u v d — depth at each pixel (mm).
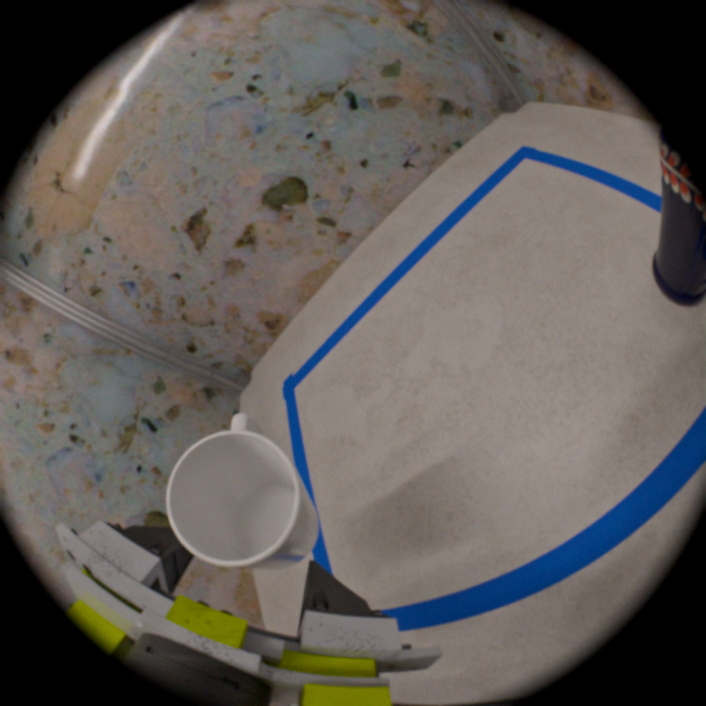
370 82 344
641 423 133
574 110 246
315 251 596
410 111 403
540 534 166
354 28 239
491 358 284
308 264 613
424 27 239
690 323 104
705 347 86
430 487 275
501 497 213
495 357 281
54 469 242
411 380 358
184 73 227
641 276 159
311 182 482
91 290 449
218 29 176
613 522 118
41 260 321
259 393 689
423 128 436
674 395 110
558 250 253
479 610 161
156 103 250
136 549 74
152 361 611
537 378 235
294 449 484
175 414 573
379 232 571
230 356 730
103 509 287
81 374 405
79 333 446
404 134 442
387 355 409
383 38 263
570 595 109
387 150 464
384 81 345
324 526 356
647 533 85
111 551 63
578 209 237
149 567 68
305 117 379
